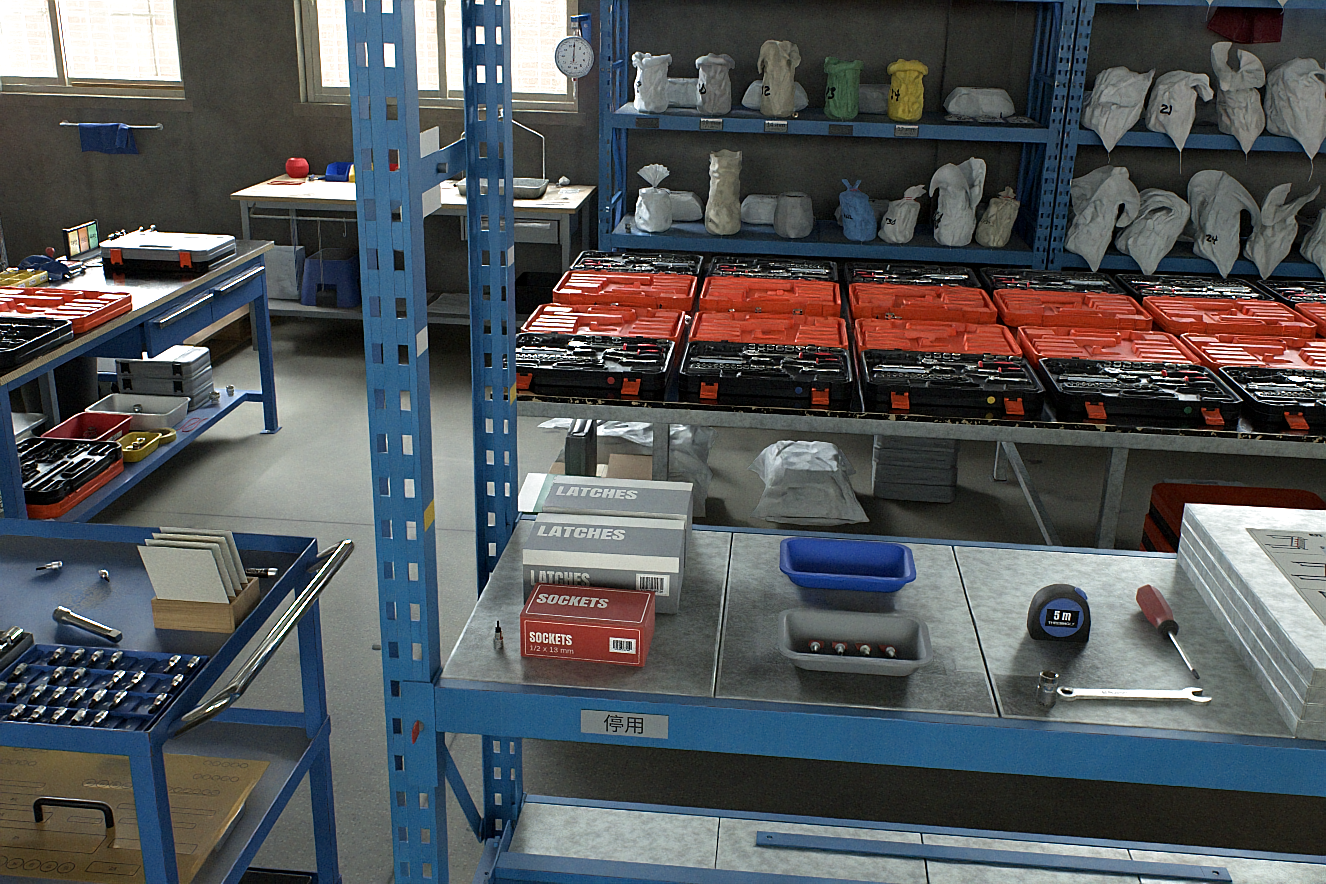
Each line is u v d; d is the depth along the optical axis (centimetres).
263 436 503.2
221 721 221.4
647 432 428.5
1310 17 585.9
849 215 572.2
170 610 183.2
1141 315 399.1
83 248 454.9
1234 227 548.6
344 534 417.6
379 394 139.0
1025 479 428.2
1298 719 140.2
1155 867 196.5
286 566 204.6
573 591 157.7
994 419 308.5
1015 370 332.1
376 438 137.2
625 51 604.8
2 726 155.6
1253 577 158.6
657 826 203.6
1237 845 276.3
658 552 163.1
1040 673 144.9
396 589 143.1
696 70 618.8
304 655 212.0
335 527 422.7
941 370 332.8
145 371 475.4
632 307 386.3
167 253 434.6
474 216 177.6
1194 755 140.3
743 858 196.7
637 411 315.8
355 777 291.8
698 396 319.8
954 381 323.9
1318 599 153.1
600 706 145.2
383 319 132.7
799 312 390.1
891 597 170.6
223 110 646.7
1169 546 336.2
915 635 156.9
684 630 160.5
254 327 612.4
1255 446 304.3
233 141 651.5
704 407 313.9
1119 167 558.2
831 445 451.4
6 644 174.8
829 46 609.5
